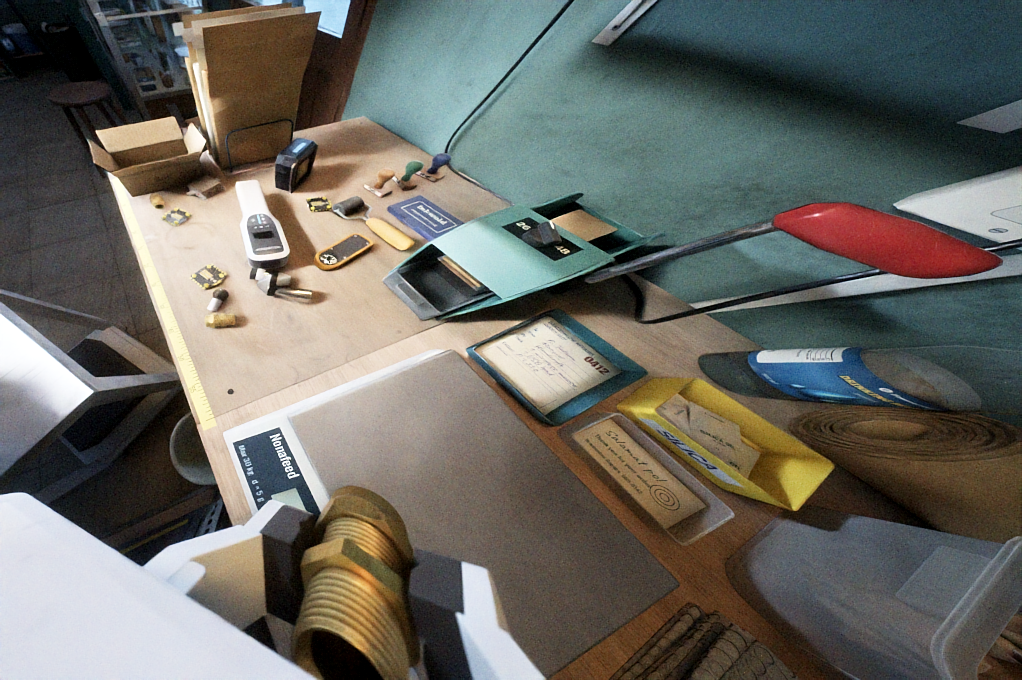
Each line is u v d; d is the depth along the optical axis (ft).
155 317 3.866
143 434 3.011
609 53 1.127
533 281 0.834
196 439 2.756
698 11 0.926
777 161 0.932
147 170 1.657
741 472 0.864
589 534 0.709
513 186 1.676
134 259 4.517
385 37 1.930
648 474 0.867
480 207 1.674
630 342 1.153
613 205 1.333
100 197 5.520
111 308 3.974
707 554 0.784
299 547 0.232
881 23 0.723
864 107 0.785
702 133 1.030
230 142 1.703
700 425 0.924
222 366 1.143
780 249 1.005
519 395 0.998
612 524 0.719
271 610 0.215
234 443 0.923
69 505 2.669
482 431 0.852
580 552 0.691
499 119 1.572
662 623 0.713
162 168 1.691
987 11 0.635
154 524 2.354
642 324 1.199
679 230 1.191
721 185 1.048
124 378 1.711
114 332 3.282
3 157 6.540
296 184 1.785
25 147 6.794
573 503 0.746
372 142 2.153
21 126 7.469
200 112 1.691
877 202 0.829
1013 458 0.661
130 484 2.752
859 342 0.959
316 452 0.832
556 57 1.262
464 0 1.452
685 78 1.006
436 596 0.177
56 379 1.328
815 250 0.949
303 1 3.837
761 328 1.127
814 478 0.796
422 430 0.858
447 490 0.770
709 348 1.129
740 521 0.822
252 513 0.841
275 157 2.005
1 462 1.133
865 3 0.728
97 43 6.267
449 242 0.991
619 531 0.711
